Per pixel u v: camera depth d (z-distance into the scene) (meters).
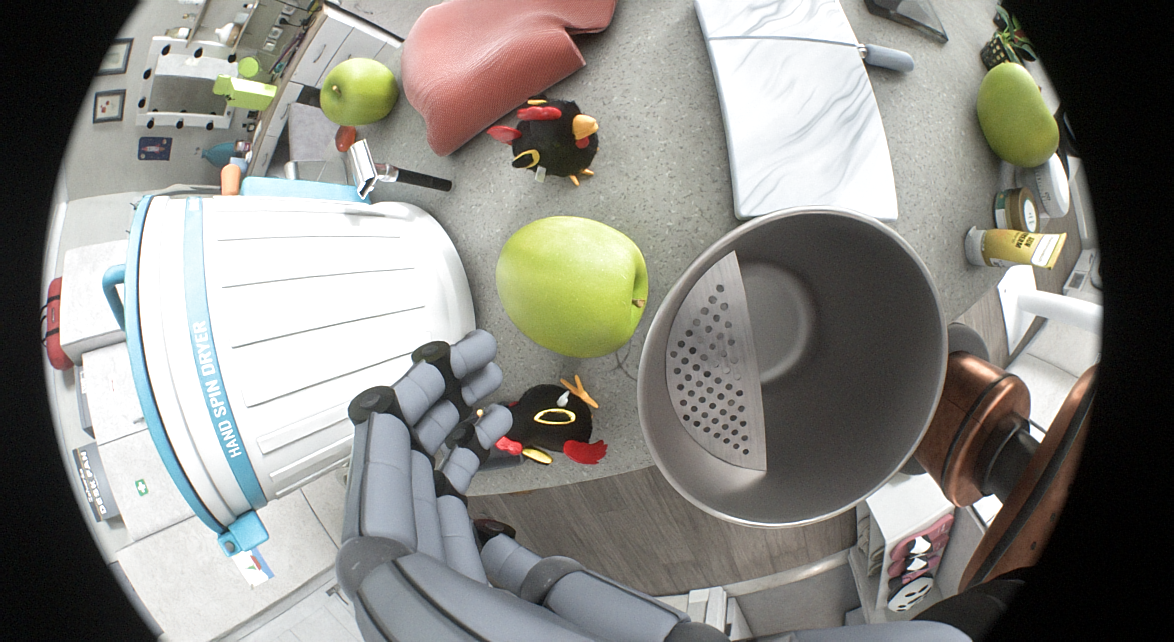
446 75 0.214
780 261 0.175
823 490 0.095
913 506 0.482
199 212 0.091
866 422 0.100
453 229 0.289
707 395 0.132
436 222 0.282
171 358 0.062
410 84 0.226
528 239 0.167
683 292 0.111
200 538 0.386
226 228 0.105
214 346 0.087
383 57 1.121
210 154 0.963
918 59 0.091
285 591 0.589
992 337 0.492
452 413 0.086
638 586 1.359
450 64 0.222
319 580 0.980
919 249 0.136
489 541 0.071
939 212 0.121
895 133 0.127
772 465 0.126
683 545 1.213
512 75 0.201
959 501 0.140
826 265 0.128
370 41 0.978
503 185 0.260
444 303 0.256
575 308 0.154
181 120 0.580
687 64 0.184
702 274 0.125
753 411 0.124
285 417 0.125
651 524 1.263
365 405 0.058
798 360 0.185
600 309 0.154
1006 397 0.110
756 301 0.196
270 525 0.736
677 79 0.190
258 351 0.112
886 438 0.083
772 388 0.190
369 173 0.180
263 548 0.638
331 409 0.156
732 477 0.122
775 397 0.179
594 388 0.256
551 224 0.170
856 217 0.070
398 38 1.155
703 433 0.135
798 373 0.180
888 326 0.095
